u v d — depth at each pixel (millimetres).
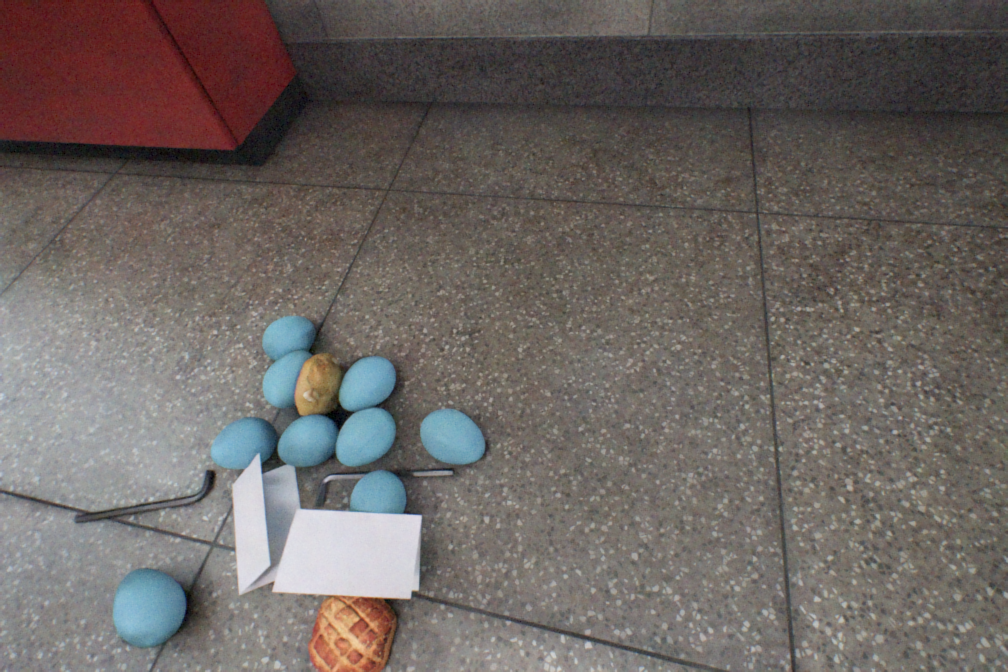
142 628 476
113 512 590
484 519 545
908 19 738
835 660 442
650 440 572
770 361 609
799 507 514
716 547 503
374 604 488
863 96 828
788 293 661
